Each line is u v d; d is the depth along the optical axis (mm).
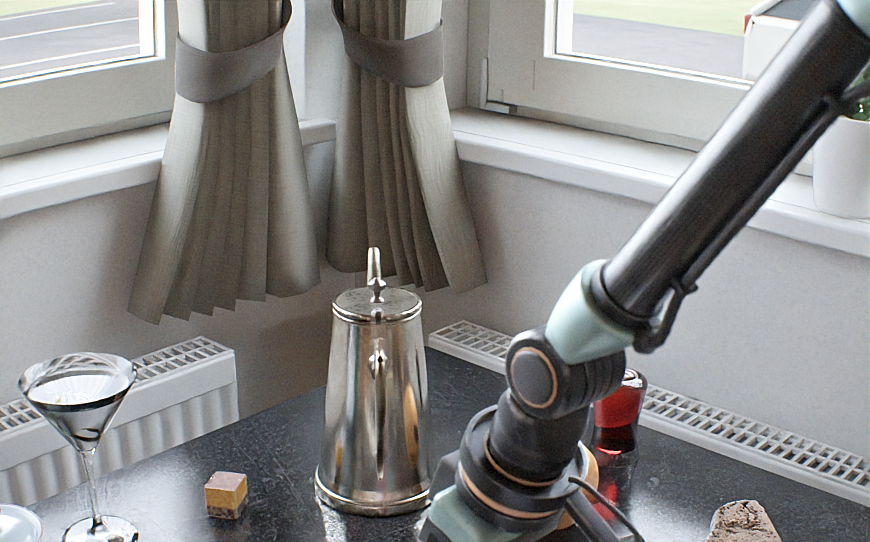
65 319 1359
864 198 1150
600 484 1066
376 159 1524
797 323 1247
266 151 1414
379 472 977
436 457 1114
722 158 436
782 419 1292
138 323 1451
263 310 1619
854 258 1176
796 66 399
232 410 1479
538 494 566
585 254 1435
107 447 1331
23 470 1240
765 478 1073
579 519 573
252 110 1400
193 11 1291
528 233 1491
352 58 1452
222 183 1387
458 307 1615
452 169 1479
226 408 1473
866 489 1123
